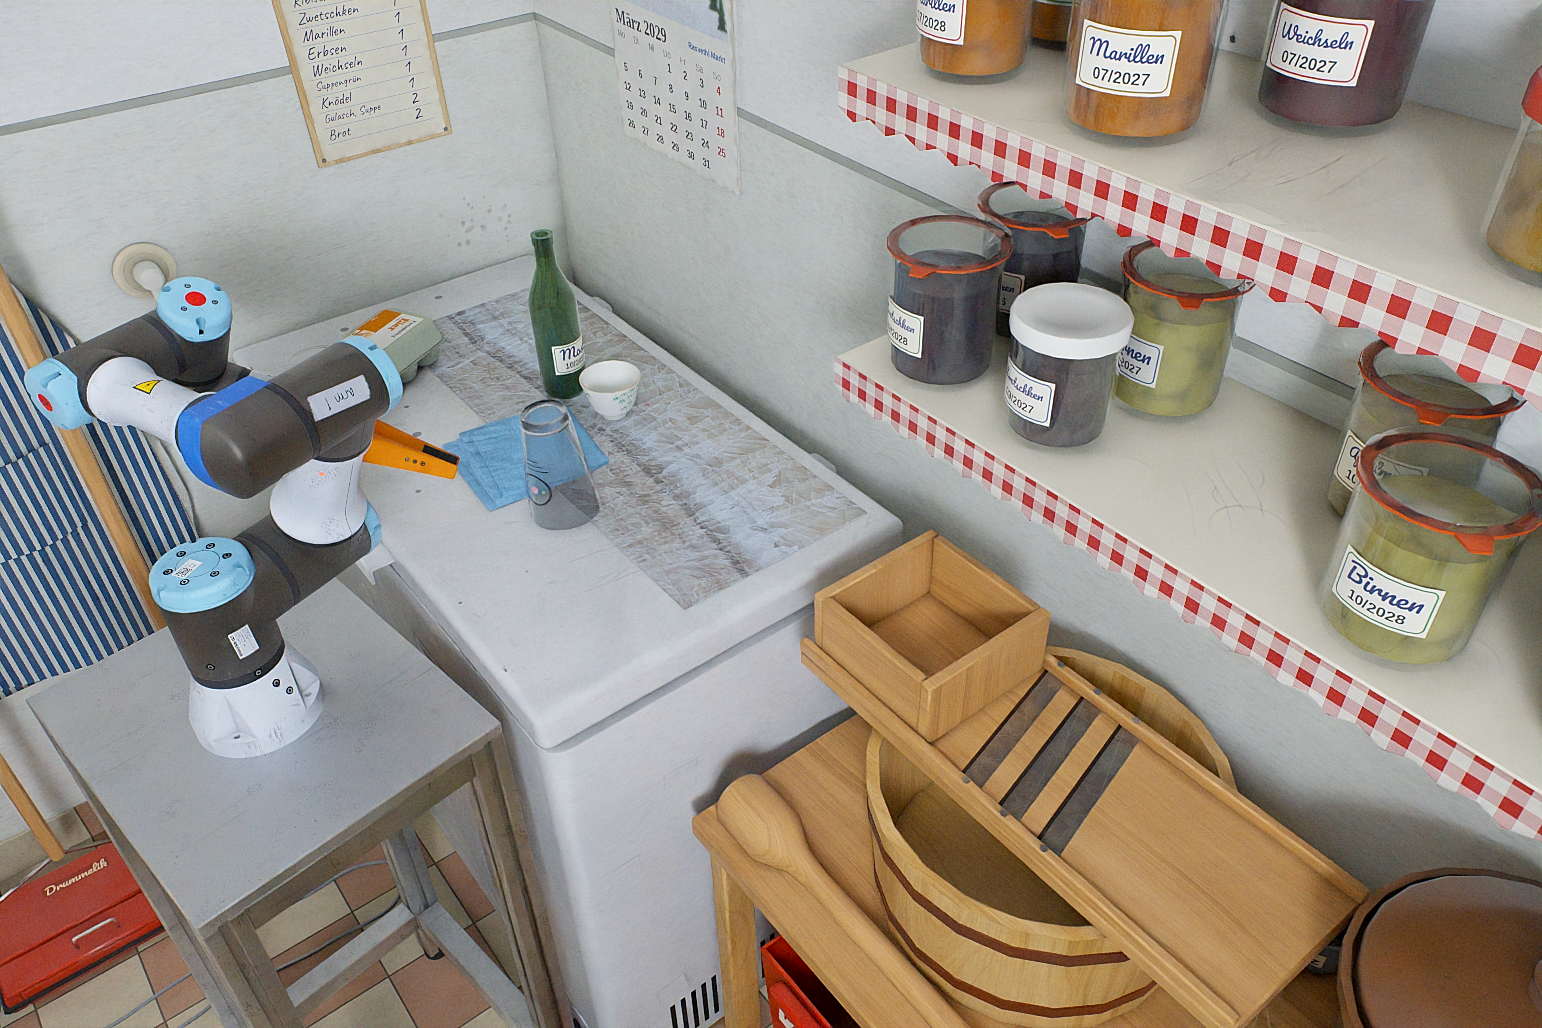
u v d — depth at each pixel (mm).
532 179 2059
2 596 1792
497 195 2032
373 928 1843
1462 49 855
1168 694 1291
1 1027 1884
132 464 1813
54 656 1883
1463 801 1108
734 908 1512
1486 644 844
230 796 1176
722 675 1386
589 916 1469
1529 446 929
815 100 1444
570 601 1365
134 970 1952
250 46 1687
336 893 2052
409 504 1512
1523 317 645
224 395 995
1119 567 962
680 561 1412
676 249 1859
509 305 1907
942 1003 1185
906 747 1217
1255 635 876
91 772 1204
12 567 1776
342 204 1875
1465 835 1122
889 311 1098
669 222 1842
